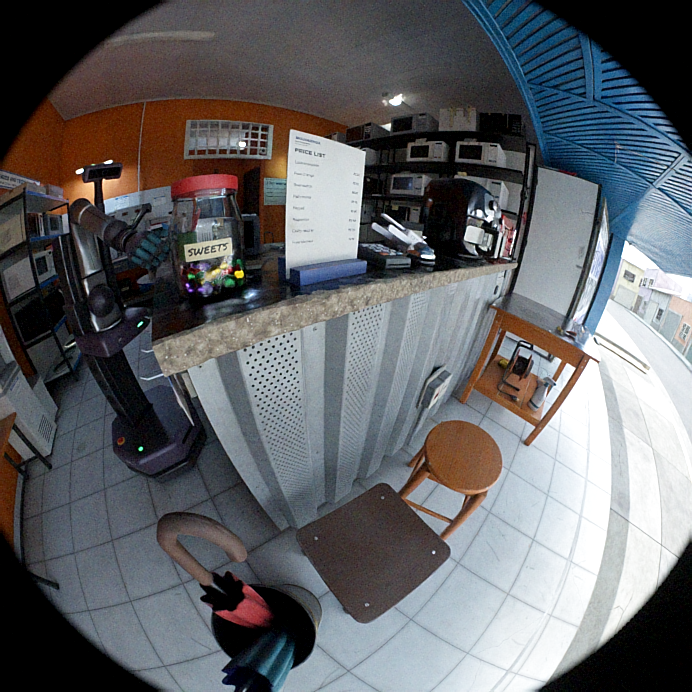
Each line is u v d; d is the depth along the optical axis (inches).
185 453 32.62
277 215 152.34
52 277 34.57
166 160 79.37
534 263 75.52
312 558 15.02
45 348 38.31
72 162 33.93
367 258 17.79
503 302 46.06
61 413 32.75
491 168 60.62
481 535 27.86
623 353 97.77
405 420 37.03
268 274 13.73
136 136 56.26
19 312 20.85
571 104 15.36
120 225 13.39
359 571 14.16
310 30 30.31
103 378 23.75
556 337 33.36
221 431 13.51
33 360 29.35
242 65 47.77
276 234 159.93
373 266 17.37
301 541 16.39
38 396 23.89
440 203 28.32
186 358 7.43
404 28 26.77
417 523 18.39
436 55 40.23
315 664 9.85
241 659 3.76
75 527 13.29
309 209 11.02
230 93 72.45
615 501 22.77
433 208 29.55
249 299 9.89
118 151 53.78
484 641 10.17
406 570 14.10
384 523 18.53
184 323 7.61
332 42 39.31
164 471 29.89
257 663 3.80
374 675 8.23
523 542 24.44
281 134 117.05
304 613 14.46
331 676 8.08
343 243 13.99
